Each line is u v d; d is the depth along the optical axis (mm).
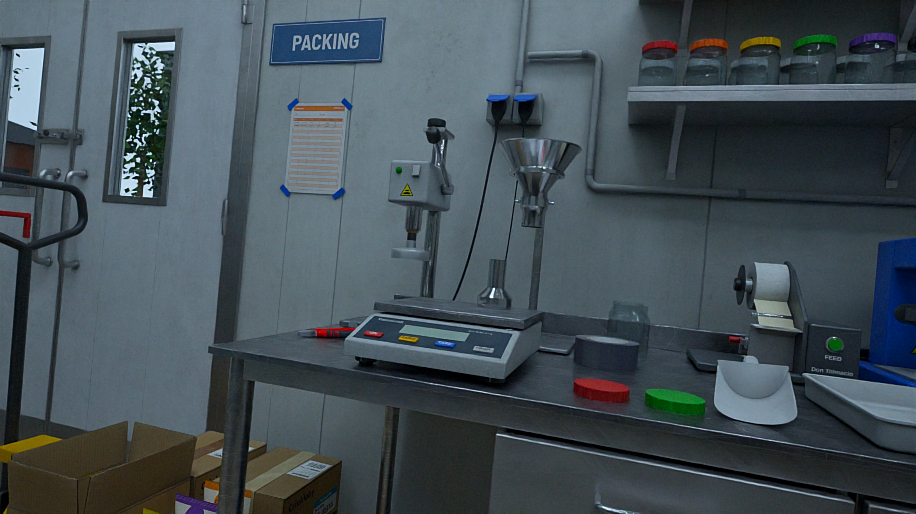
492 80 1604
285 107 1822
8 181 1475
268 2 1857
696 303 1414
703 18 1432
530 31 1573
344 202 1742
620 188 1458
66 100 2135
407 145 1681
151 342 1965
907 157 1243
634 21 1485
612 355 1008
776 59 1376
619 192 1483
